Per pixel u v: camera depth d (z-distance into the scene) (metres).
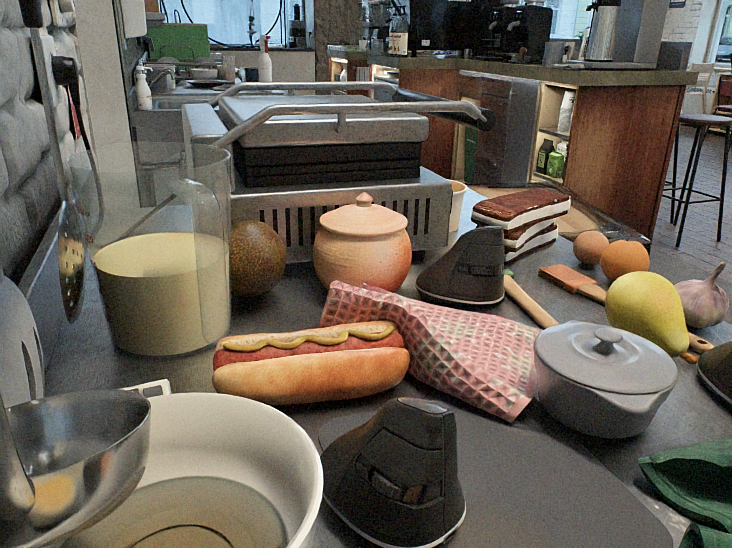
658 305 0.505
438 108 0.652
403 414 0.304
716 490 0.357
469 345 0.512
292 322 0.567
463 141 4.383
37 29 0.402
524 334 0.542
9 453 0.183
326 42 7.305
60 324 0.546
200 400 0.331
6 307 0.261
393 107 0.635
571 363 0.401
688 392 0.468
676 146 3.763
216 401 0.330
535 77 3.307
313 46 7.340
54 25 0.871
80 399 0.269
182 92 2.754
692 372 0.497
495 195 2.574
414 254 0.724
